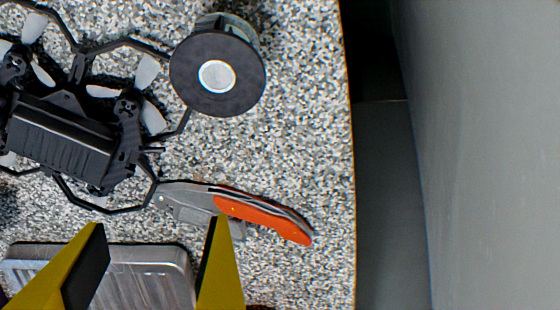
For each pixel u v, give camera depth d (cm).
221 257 13.8
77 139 38.7
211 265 13.6
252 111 38.1
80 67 38.6
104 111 42.6
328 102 35.4
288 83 35.7
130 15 36.8
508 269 28.3
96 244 16.5
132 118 38.4
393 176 87.4
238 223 43.0
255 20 33.8
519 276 25.7
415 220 79.2
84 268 15.5
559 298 18.7
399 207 82.4
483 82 33.8
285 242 44.3
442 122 54.9
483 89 34.0
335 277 44.7
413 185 84.2
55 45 40.3
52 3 38.2
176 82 32.9
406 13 79.0
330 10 31.4
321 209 41.0
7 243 56.7
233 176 42.1
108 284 51.3
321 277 45.3
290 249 44.6
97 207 47.3
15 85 40.5
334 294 45.9
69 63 40.9
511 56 25.8
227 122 39.4
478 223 37.8
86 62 38.6
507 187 28.9
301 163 39.2
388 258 76.7
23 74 39.2
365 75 108.7
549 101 20.1
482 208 36.4
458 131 45.5
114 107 38.4
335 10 31.3
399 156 89.9
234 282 12.7
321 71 34.2
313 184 39.9
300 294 47.4
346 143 36.7
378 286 74.1
